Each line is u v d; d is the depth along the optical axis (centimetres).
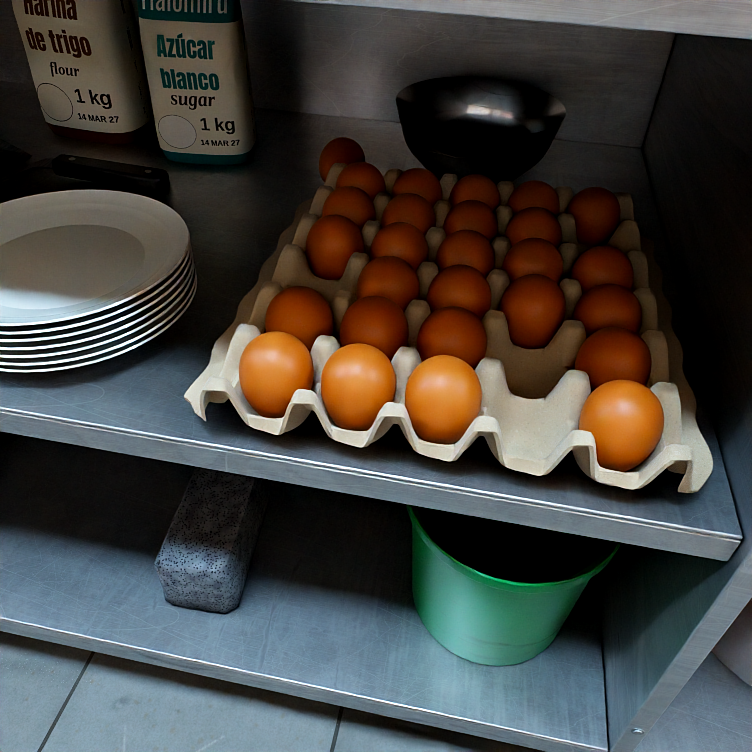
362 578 68.5
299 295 43.3
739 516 38.9
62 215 53.5
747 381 40.7
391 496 41.4
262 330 46.5
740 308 43.5
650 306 47.1
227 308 52.8
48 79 72.9
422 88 74.4
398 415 36.9
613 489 40.0
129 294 44.3
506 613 54.1
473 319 42.4
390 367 39.7
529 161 66.9
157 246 50.4
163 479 77.5
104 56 70.0
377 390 38.6
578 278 49.7
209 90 67.8
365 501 76.0
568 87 78.3
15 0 68.7
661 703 49.6
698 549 39.0
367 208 55.4
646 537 39.2
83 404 44.0
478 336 42.2
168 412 43.7
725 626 41.8
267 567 69.1
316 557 70.2
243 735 70.5
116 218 53.6
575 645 63.8
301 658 61.9
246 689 74.1
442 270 47.2
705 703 60.0
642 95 77.3
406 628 64.5
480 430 36.3
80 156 73.7
